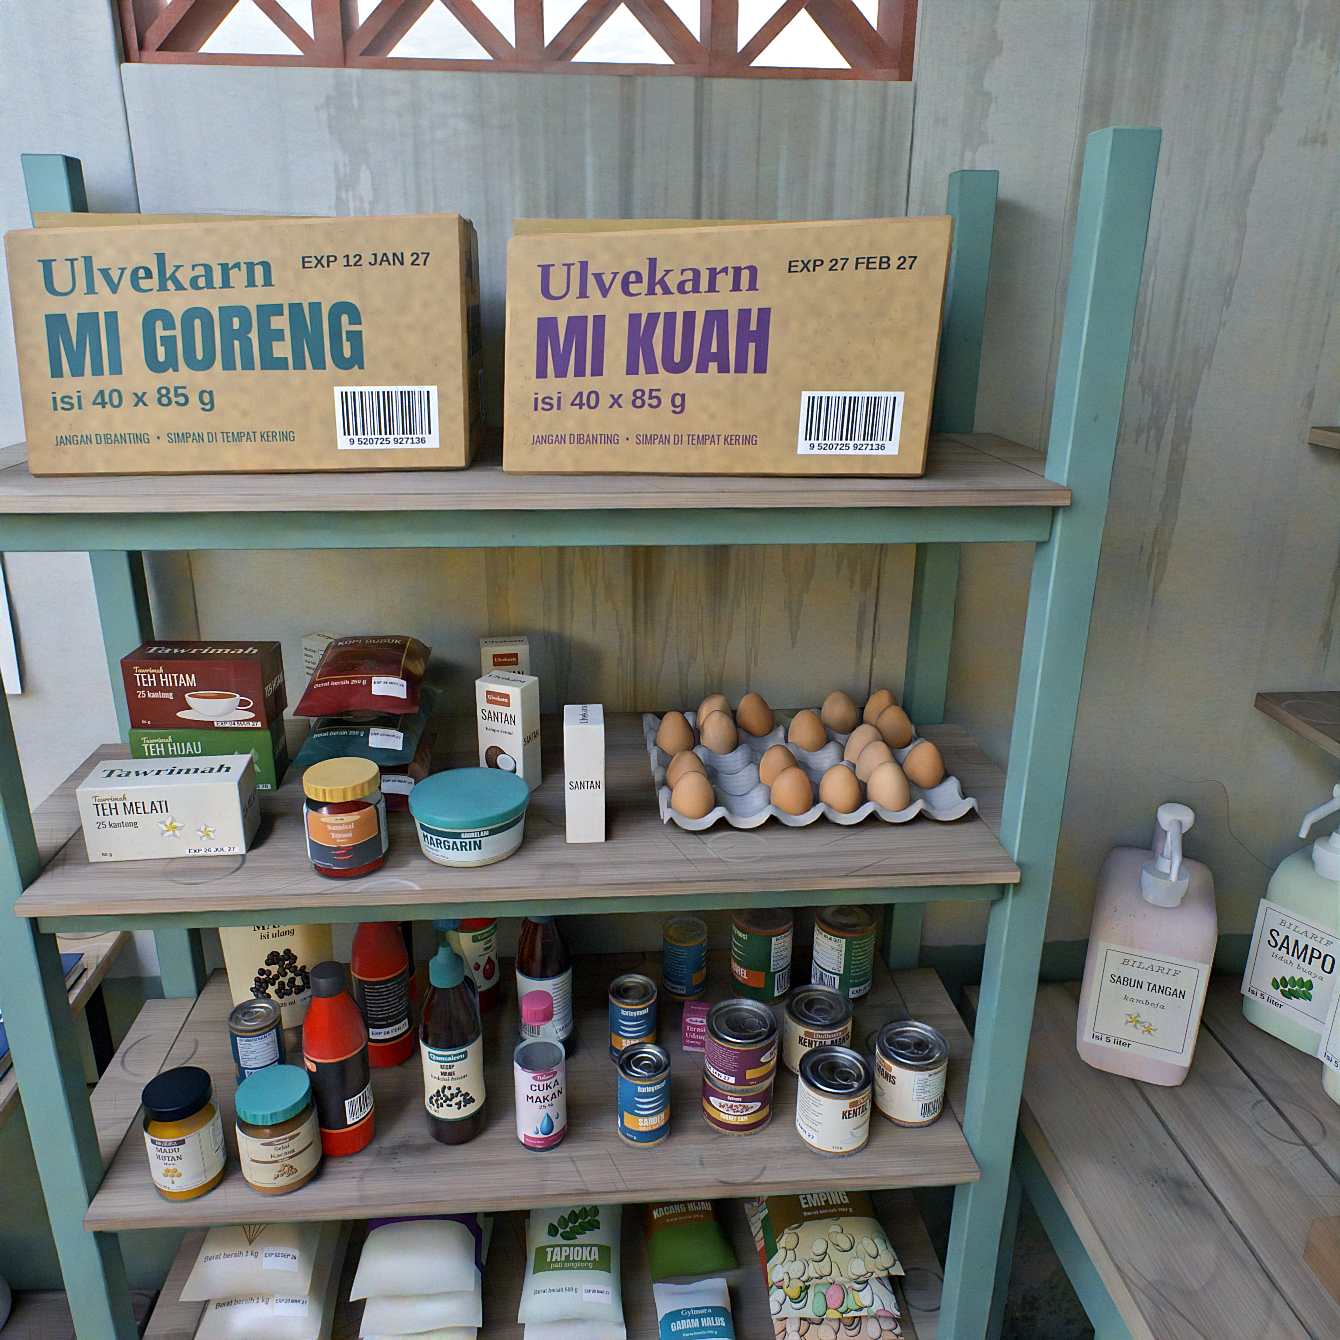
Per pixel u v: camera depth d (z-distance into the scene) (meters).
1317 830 1.469
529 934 1.171
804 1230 1.292
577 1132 1.124
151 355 0.841
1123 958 1.254
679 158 1.131
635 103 1.111
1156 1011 1.258
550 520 0.860
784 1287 1.277
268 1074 1.057
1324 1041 1.270
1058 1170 1.183
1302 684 1.394
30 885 0.928
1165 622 1.350
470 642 1.288
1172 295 1.217
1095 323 0.831
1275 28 1.134
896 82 1.124
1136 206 0.805
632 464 0.885
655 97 1.110
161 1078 1.036
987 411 1.244
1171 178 1.176
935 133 1.142
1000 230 1.180
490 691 1.070
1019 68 1.128
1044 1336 1.751
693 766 1.054
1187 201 1.185
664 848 0.998
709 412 0.868
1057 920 1.485
